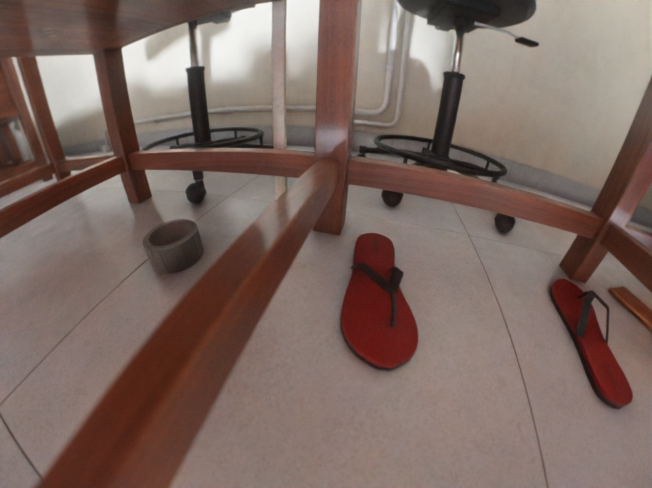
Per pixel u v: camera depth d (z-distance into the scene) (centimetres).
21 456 9.7
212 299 12.2
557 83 61.1
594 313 25.4
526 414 17.0
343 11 23.5
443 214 55.1
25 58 36.5
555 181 82.8
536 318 27.7
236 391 20.6
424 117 90.1
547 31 51.5
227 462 15.0
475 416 18.0
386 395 20.9
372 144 102.8
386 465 15.3
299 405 20.0
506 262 39.5
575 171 76.8
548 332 25.4
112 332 23.9
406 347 23.9
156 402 7.3
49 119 51.9
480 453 14.9
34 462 9.9
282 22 28.9
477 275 36.2
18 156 90.7
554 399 17.5
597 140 65.0
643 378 16.0
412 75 81.4
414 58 77.0
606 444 11.9
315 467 15.3
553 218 31.1
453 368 22.8
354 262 36.1
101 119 131.0
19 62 36.1
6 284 26.6
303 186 26.1
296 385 21.7
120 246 39.5
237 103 107.0
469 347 25.0
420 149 97.8
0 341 17.9
